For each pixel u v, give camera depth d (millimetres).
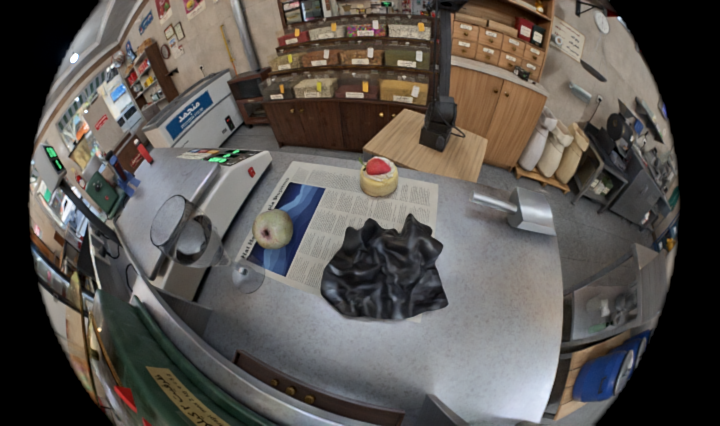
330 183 434
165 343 98
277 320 278
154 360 67
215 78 1695
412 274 278
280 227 310
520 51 819
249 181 416
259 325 272
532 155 1267
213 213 329
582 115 956
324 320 276
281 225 312
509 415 122
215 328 264
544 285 247
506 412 129
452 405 170
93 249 229
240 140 2211
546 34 588
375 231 347
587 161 1008
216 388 85
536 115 1003
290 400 99
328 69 1356
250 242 365
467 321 248
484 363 201
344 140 1672
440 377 204
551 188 1379
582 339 399
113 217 478
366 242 332
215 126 1956
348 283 297
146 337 85
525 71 848
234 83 1771
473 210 362
